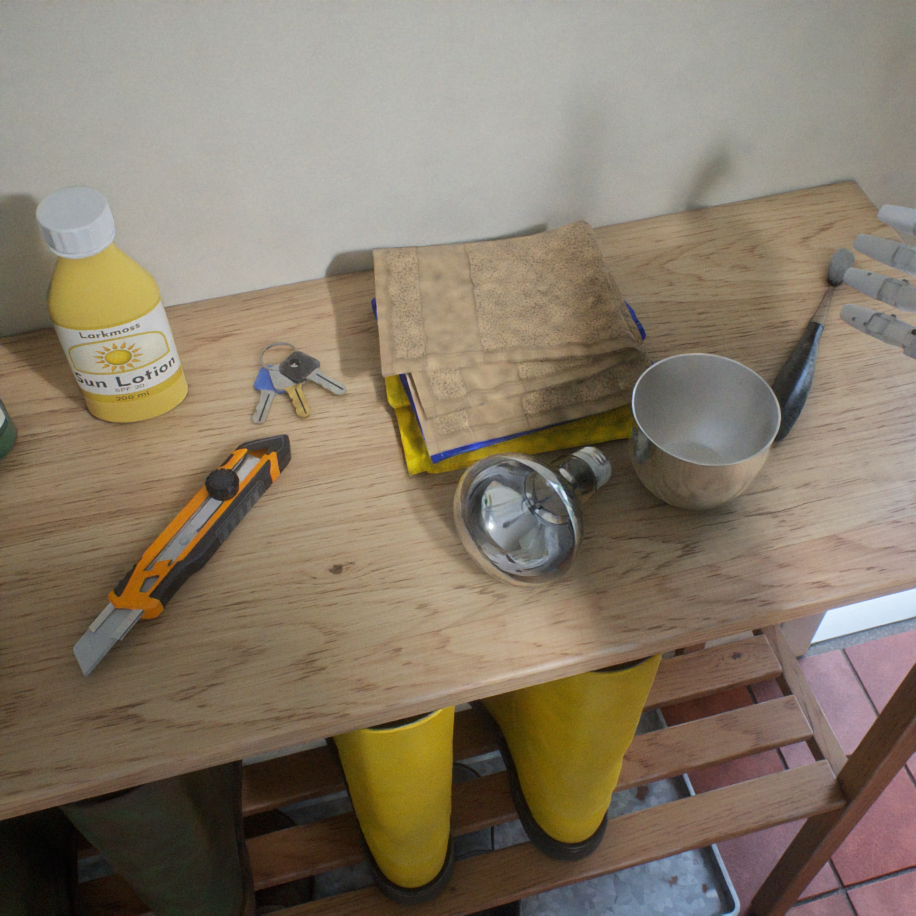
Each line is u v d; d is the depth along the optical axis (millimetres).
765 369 739
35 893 842
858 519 664
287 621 621
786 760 1464
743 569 642
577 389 688
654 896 1354
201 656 608
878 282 627
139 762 570
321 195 744
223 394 726
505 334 696
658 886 1361
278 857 993
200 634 616
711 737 1063
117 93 648
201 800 756
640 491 677
